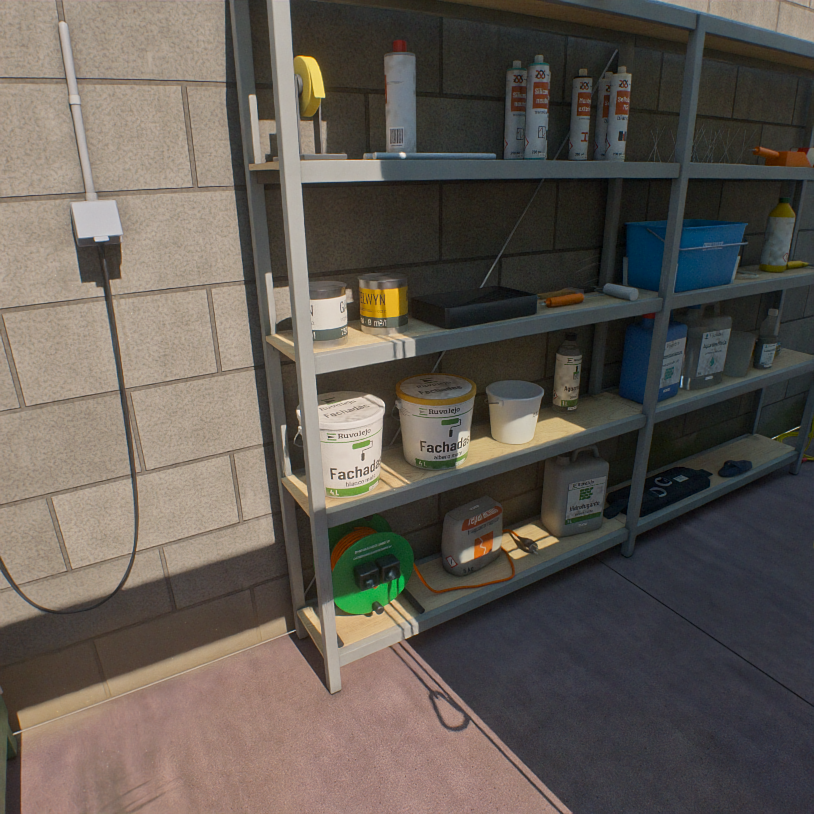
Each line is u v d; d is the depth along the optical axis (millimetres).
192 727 1368
